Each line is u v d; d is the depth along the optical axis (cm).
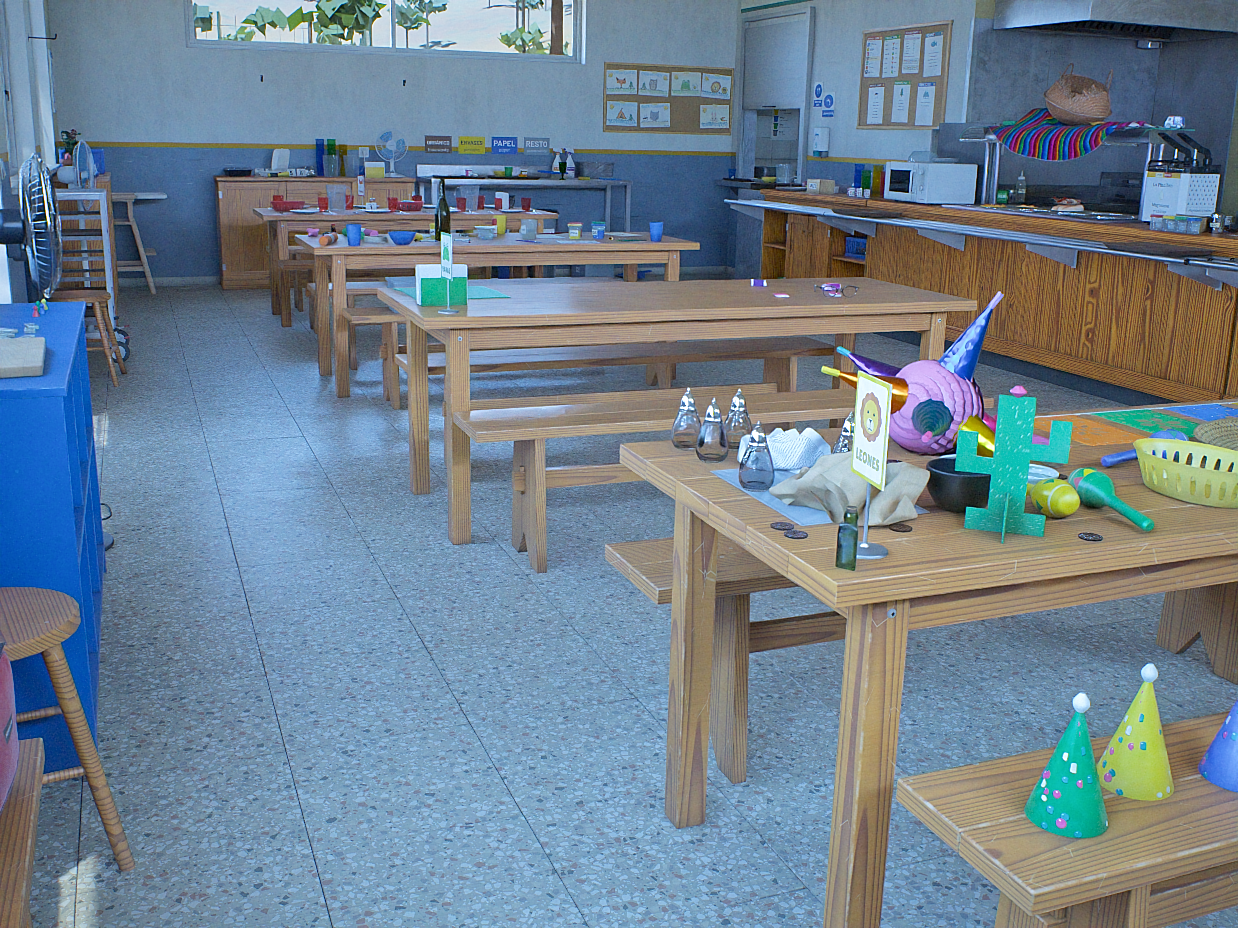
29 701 241.0
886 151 931.2
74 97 953.3
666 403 393.1
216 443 510.4
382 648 312.4
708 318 399.0
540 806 240.5
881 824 173.4
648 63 1118.1
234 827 230.2
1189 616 313.9
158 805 236.9
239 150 1008.0
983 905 211.9
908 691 294.7
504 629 326.0
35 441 229.6
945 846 229.8
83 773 211.4
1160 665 312.4
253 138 1009.7
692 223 1173.5
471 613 336.3
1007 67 841.9
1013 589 172.8
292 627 323.9
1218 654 306.0
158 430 529.9
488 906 208.6
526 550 386.5
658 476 205.2
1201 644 326.3
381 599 344.9
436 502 436.3
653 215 1156.8
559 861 222.2
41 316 312.5
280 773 250.2
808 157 1038.6
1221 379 568.0
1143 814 156.6
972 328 213.1
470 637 320.3
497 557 381.3
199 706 278.2
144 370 659.8
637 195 1145.9
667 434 544.1
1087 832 150.9
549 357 469.2
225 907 206.3
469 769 253.9
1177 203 616.1
